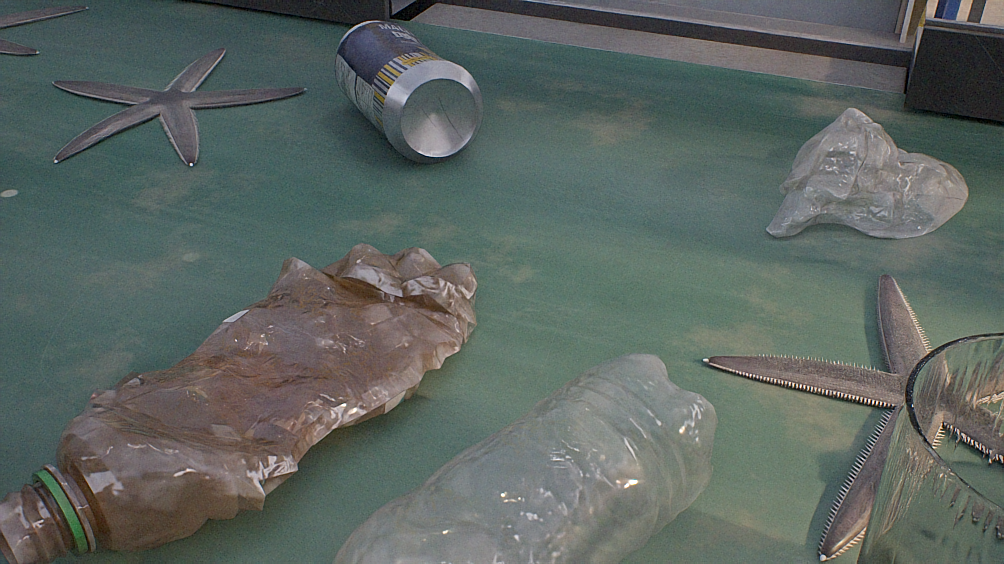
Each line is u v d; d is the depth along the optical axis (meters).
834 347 0.447
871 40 0.765
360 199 0.559
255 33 0.792
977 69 0.644
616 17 0.818
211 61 0.726
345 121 0.650
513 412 0.405
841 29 0.786
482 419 0.401
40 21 0.808
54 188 0.564
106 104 0.667
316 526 0.351
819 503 0.365
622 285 0.487
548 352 0.440
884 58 0.755
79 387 0.415
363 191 0.567
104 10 0.834
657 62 0.751
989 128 0.655
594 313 0.466
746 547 0.346
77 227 0.527
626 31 0.814
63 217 0.536
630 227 0.536
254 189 0.567
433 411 0.405
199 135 0.628
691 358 0.438
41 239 0.516
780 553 0.344
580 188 0.574
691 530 0.352
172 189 0.565
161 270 0.492
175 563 0.336
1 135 0.622
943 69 0.652
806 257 0.513
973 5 2.445
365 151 0.612
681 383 0.423
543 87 0.705
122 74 0.713
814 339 0.452
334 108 0.667
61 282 0.482
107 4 0.848
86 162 0.593
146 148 0.610
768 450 0.388
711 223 0.542
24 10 0.830
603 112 0.669
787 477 0.376
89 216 0.537
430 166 0.596
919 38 0.716
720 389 0.420
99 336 0.445
